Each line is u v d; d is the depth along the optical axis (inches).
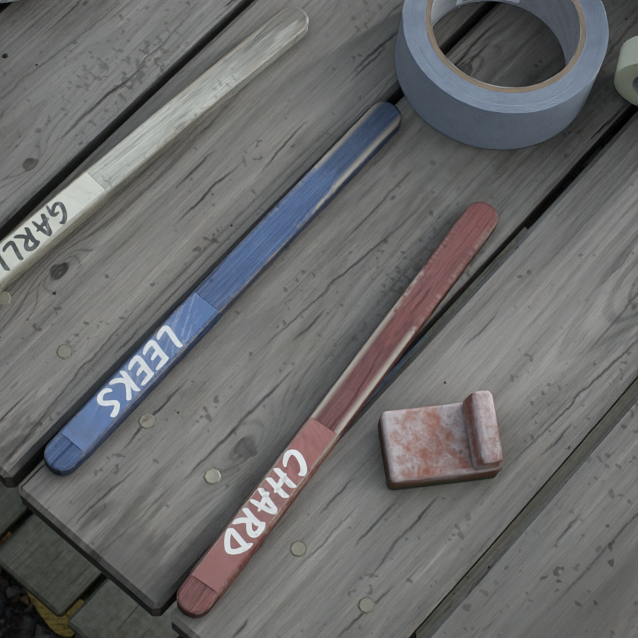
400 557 36.50
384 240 38.89
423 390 37.76
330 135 39.69
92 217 38.72
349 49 40.46
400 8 40.90
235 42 40.37
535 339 38.29
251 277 37.96
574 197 39.48
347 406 37.06
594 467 37.37
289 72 40.18
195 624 35.80
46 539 58.69
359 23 40.71
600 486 37.23
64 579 58.26
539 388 37.91
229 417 37.34
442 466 36.38
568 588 36.45
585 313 38.55
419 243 38.91
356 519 36.73
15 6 40.42
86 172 38.55
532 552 36.67
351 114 39.89
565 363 38.13
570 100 38.47
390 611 36.10
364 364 37.39
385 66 40.36
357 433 37.36
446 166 39.58
